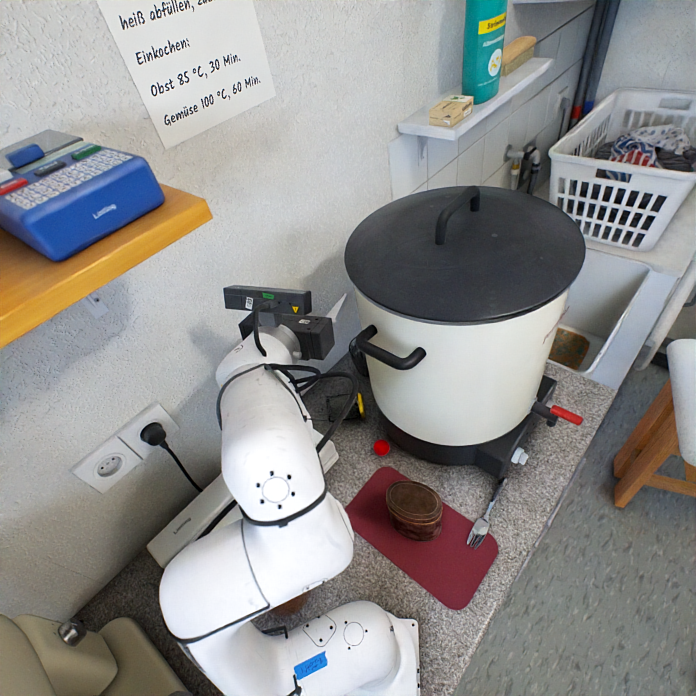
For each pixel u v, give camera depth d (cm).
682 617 132.4
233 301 56.7
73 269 31.9
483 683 129.6
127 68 49.1
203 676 68.6
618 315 133.5
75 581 75.4
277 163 70.6
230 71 58.2
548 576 145.9
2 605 66.3
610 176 126.1
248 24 57.3
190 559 34.4
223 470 32.7
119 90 49.5
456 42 93.1
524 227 59.1
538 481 81.1
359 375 106.4
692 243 123.8
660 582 139.5
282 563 33.4
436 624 68.2
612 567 144.6
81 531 71.8
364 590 73.2
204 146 60.0
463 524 77.7
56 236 31.5
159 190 36.1
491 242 57.7
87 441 65.5
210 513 79.7
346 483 87.2
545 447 85.5
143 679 66.6
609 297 132.3
